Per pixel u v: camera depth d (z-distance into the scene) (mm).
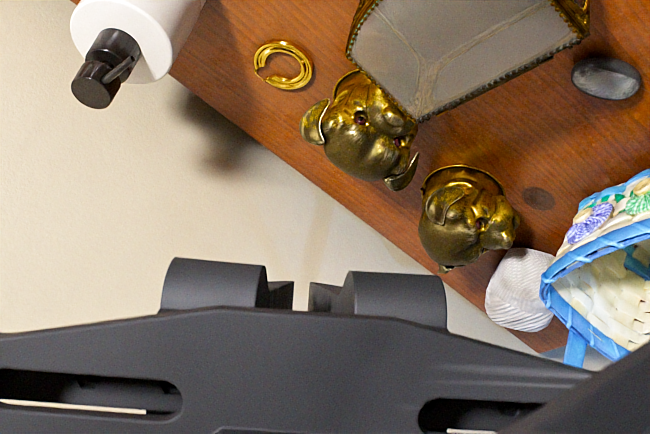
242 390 130
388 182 670
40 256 617
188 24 598
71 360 129
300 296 772
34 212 626
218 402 130
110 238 662
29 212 623
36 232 621
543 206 743
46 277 614
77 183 660
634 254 745
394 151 646
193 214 725
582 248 620
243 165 784
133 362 129
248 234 758
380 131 640
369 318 129
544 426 69
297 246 793
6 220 609
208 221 733
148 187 704
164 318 128
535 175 715
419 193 769
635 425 74
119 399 145
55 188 645
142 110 729
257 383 130
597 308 708
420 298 171
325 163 767
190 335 129
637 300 730
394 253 881
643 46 587
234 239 745
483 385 131
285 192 808
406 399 131
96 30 574
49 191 641
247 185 779
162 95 750
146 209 695
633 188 643
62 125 670
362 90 645
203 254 717
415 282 174
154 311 665
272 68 690
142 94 735
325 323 129
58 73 685
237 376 130
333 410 131
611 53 599
